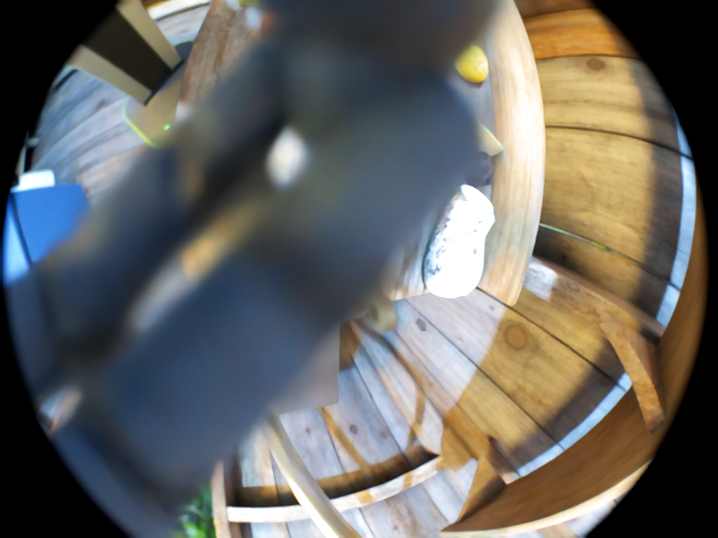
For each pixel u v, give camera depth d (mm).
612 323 93
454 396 500
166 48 191
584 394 148
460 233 199
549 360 244
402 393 656
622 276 116
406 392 660
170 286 874
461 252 199
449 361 533
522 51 113
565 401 183
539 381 255
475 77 169
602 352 137
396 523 239
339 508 262
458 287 208
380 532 212
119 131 408
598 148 118
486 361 403
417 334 692
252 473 359
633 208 84
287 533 184
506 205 249
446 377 542
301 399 458
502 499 119
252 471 366
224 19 69
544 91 167
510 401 314
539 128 159
